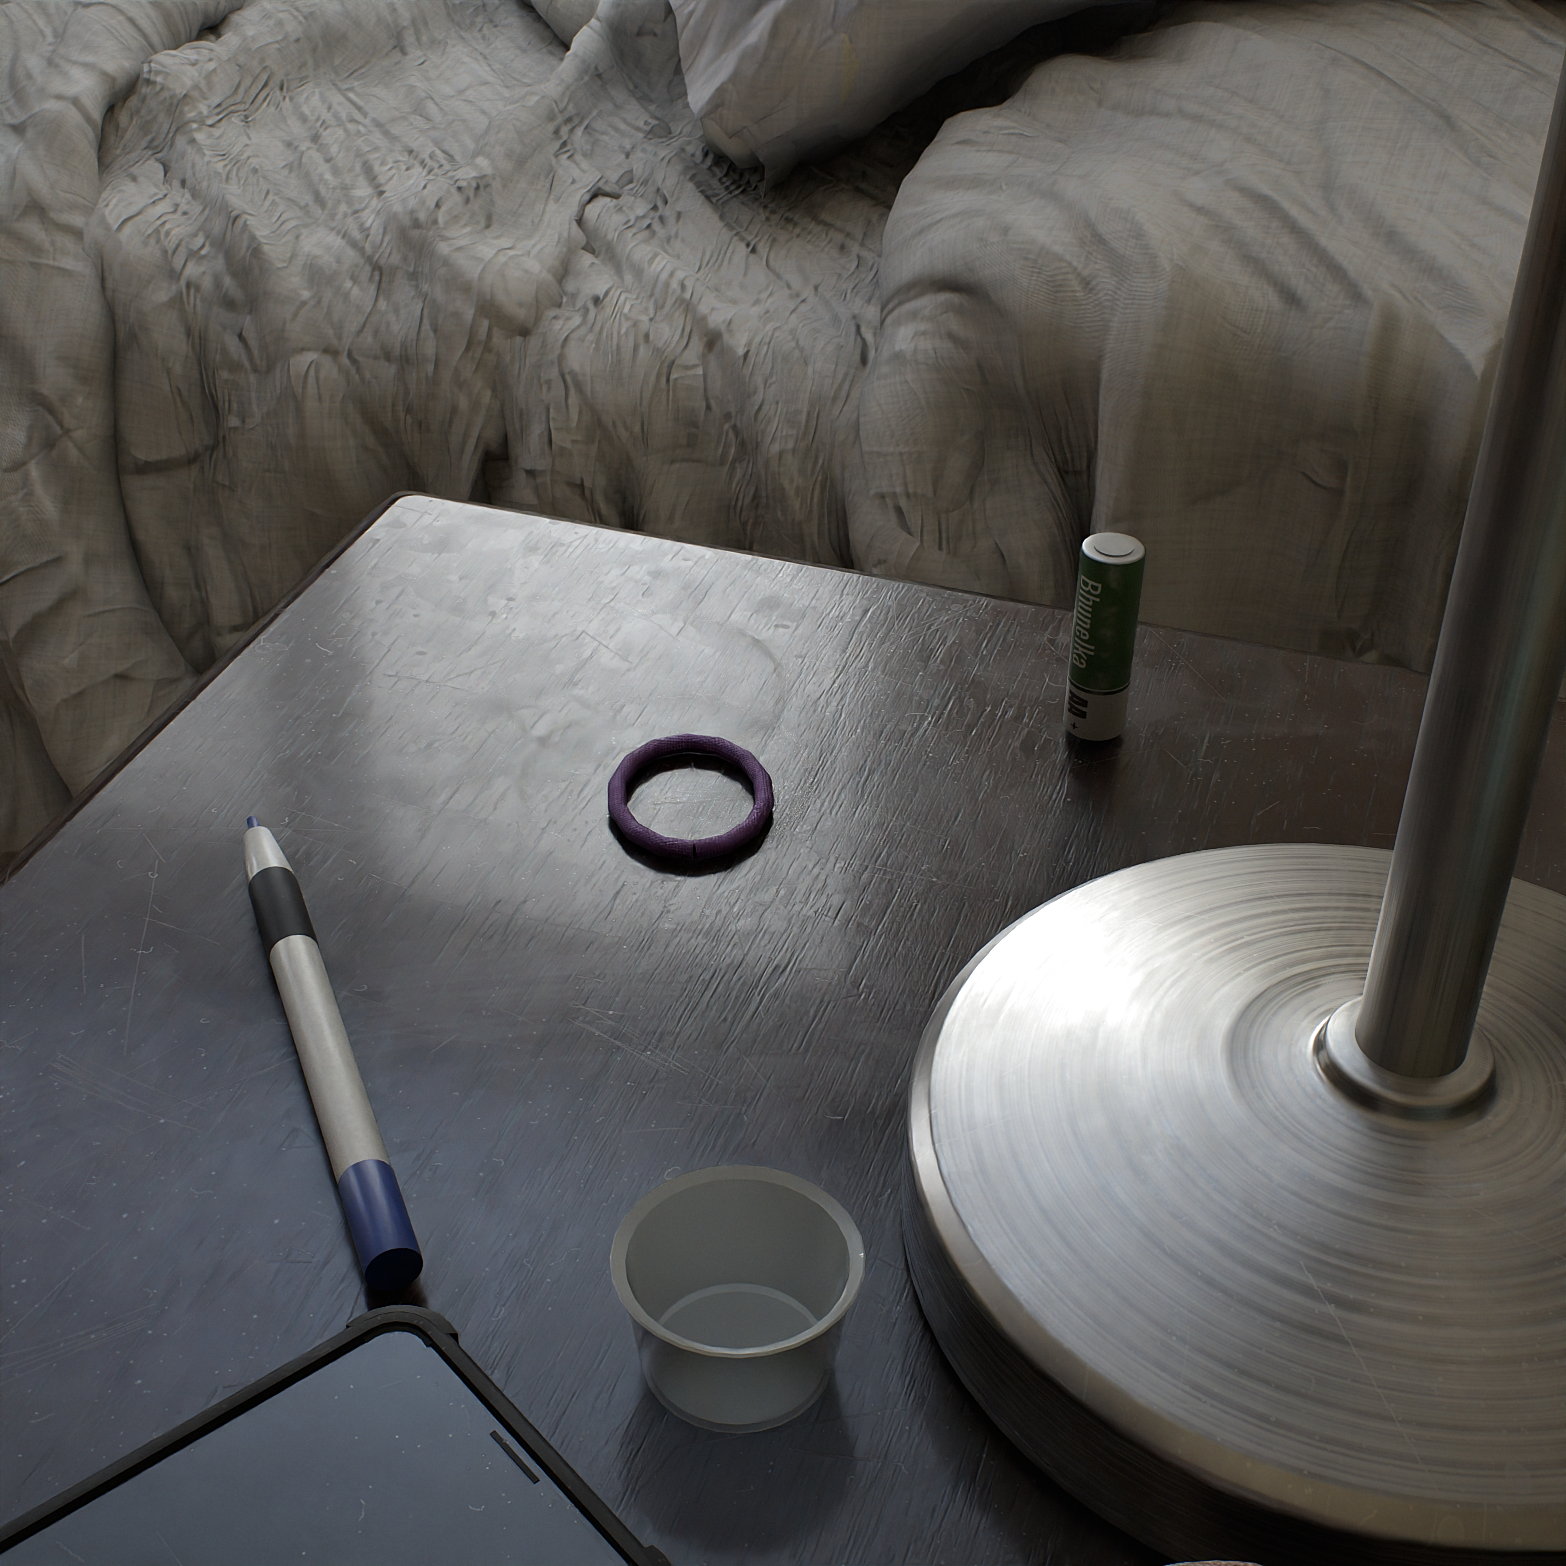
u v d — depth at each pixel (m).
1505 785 0.333
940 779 0.515
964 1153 0.376
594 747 0.524
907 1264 0.393
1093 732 0.524
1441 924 0.349
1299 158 0.788
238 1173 0.409
